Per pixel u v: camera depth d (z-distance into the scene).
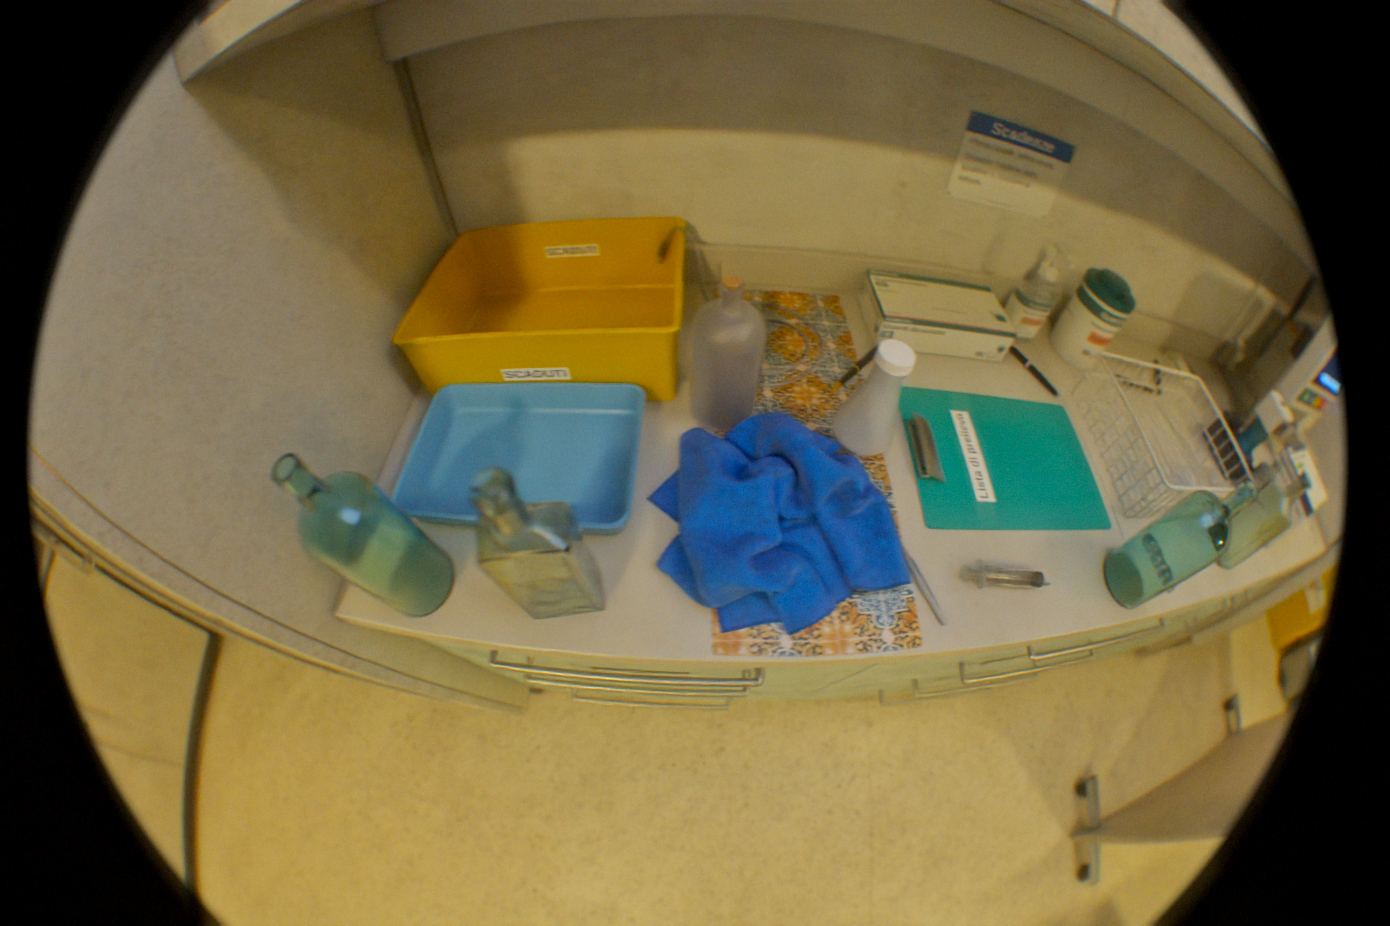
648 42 0.456
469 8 0.362
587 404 0.592
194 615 0.586
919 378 0.642
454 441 0.574
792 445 0.483
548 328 0.697
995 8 0.318
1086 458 0.559
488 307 0.735
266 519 0.349
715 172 0.617
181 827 0.615
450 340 0.504
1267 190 0.310
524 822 0.978
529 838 0.953
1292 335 0.494
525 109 0.529
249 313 0.310
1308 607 0.776
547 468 0.551
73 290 0.111
